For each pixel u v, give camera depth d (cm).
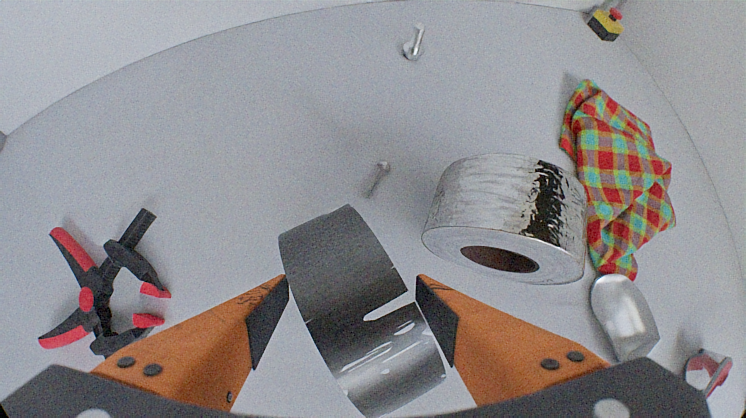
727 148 33.8
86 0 20.6
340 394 21.7
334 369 10.8
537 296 26.8
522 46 43.1
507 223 15.6
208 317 7.4
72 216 23.9
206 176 28.2
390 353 11.4
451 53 39.4
